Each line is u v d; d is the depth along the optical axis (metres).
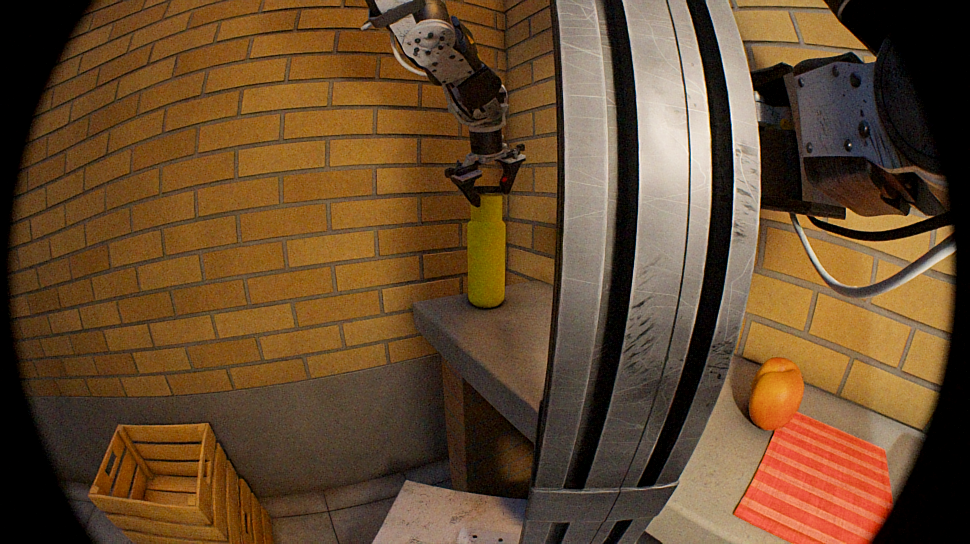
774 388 0.211
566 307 0.083
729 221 0.069
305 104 0.595
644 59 0.063
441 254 0.864
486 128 0.497
